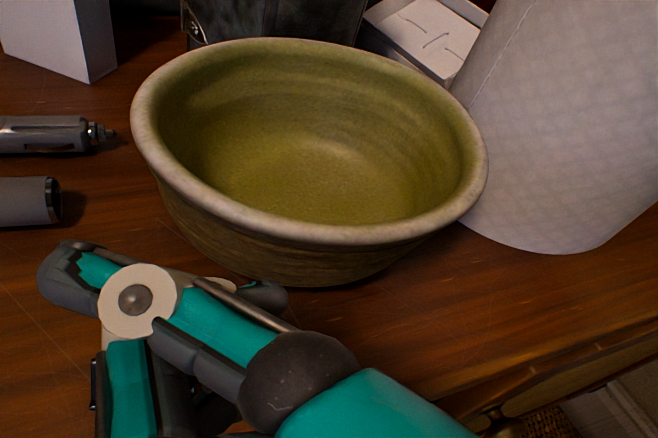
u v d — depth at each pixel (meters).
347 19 0.248
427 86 0.227
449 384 0.208
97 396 0.069
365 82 0.242
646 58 0.176
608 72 0.185
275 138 0.261
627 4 0.169
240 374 0.058
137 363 0.072
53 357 0.183
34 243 0.213
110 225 0.227
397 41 0.349
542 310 0.243
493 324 0.232
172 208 0.189
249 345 0.061
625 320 0.250
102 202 0.235
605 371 0.669
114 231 0.225
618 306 0.254
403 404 0.054
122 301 0.065
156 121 0.180
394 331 0.219
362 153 0.263
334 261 0.177
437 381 0.207
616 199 0.231
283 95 0.246
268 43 0.223
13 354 0.181
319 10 0.232
